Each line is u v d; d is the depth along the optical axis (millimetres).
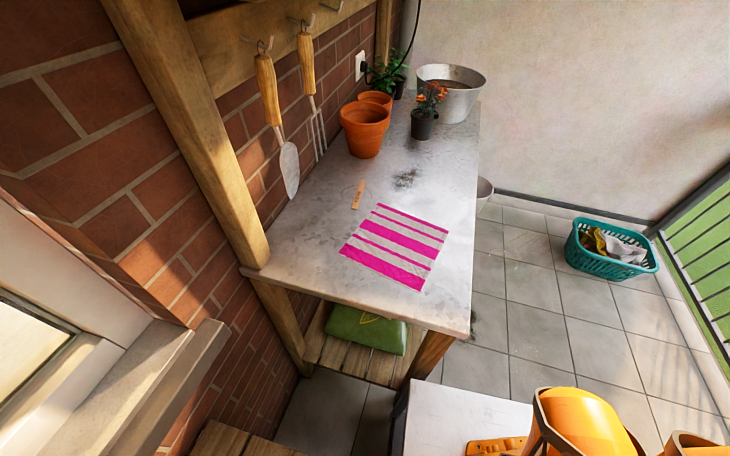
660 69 1299
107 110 283
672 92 1347
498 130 1695
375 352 1027
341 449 1051
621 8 1192
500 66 1458
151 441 398
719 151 1468
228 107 440
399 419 1001
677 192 1675
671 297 1597
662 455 248
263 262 564
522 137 1687
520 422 654
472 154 899
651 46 1252
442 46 1463
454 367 1271
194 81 315
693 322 1499
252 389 775
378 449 1058
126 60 289
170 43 278
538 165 1785
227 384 639
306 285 546
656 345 1400
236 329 620
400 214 694
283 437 1064
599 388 1249
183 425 521
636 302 1560
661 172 1618
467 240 651
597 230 1624
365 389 1190
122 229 326
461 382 1231
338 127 932
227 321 578
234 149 475
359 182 769
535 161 1771
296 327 856
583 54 1334
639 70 1321
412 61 1551
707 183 1554
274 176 619
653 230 1830
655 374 1305
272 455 540
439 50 1480
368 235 641
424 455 602
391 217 685
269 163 588
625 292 1600
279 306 694
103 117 281
